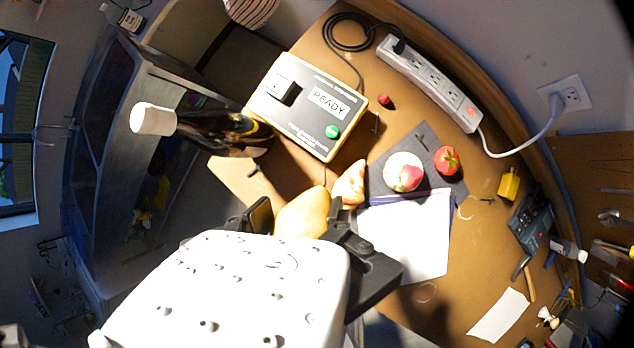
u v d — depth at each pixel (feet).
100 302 2.571
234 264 0.265
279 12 2.437
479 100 1.078
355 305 0.231
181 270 0.249
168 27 3.032
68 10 0.884
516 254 1.022
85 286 2.778
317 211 0.546
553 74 0.401
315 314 0.186
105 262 2.889
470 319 1.124
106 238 2.691
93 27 1.566
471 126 1.029
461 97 1.033
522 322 0.917
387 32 1.207
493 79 0.900
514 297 0.993
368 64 1.256
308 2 1.765
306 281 0.230
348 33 1.268
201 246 0.323
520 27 0.425
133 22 1.530
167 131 0.584
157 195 4.551
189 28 3.507
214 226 4.980
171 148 4.393
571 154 0.474
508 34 0.531
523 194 1.010
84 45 1.621
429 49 1.104
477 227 1.131
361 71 1.270
